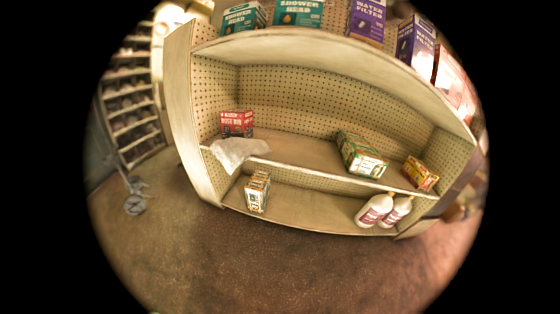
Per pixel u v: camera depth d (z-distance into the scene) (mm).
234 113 350
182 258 318
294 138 521
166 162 881
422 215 348
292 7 125
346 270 396
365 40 147
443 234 371
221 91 398
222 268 355
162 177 706
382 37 122
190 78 231
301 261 450
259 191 470
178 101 280
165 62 187
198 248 397
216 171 520
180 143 397
